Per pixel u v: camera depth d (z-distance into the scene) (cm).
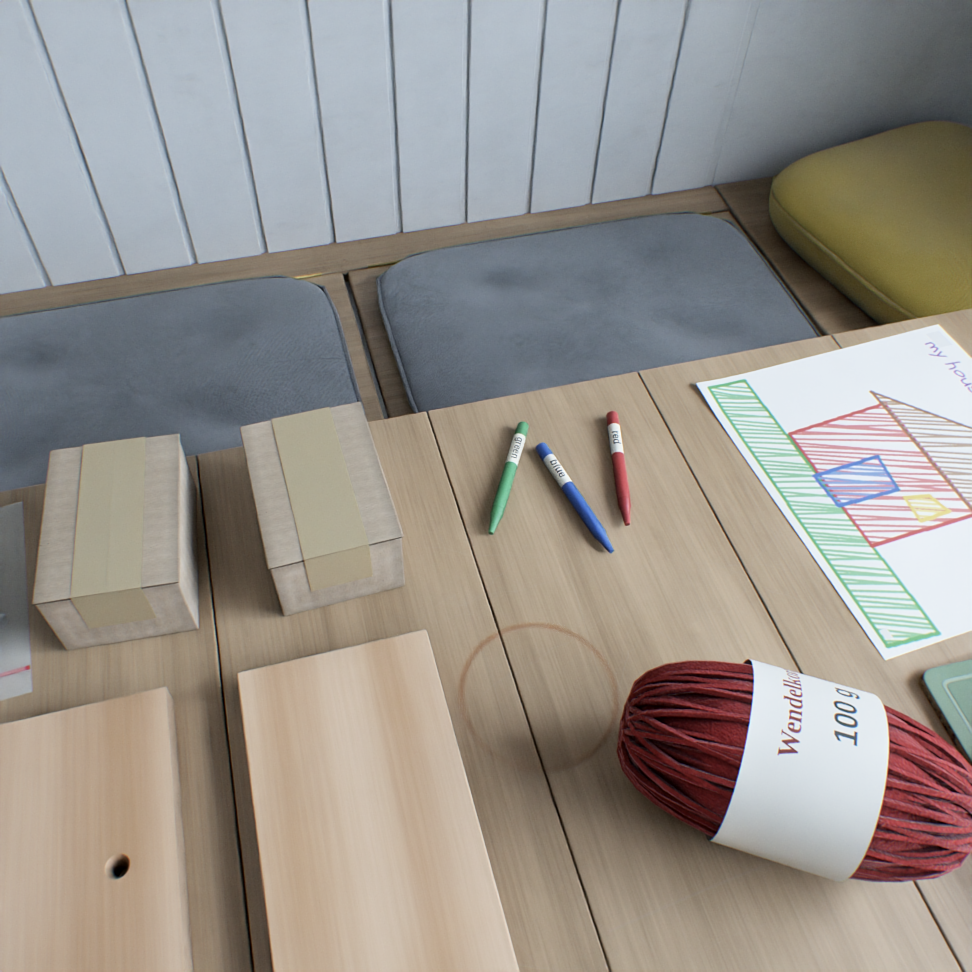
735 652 48.5
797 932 40.0
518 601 50.3
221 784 43.6
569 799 43.5
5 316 104.7
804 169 115.0
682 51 110.1
